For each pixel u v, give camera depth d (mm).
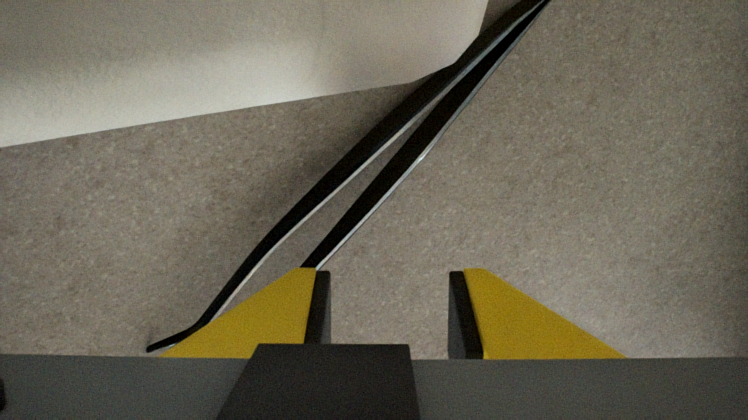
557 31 287
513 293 148
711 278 342
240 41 121
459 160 292
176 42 118
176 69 120
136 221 265
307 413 61
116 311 272
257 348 80
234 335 131
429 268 301
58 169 253
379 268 295
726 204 333
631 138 310
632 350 342
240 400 64
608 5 290
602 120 304
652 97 307
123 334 275
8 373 78
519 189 302
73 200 257
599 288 327
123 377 77
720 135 321
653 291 335
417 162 275
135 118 124
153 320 277
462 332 136
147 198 264
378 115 278
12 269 258
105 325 272
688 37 304
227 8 118
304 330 135
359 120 276
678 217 327
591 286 325
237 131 266
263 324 135
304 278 155
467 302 147
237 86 124
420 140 278
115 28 115
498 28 274
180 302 278
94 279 267
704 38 306
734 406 72
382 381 69
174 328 280
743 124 323
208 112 129
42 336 267
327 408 62
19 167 249
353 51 127
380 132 273
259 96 128
